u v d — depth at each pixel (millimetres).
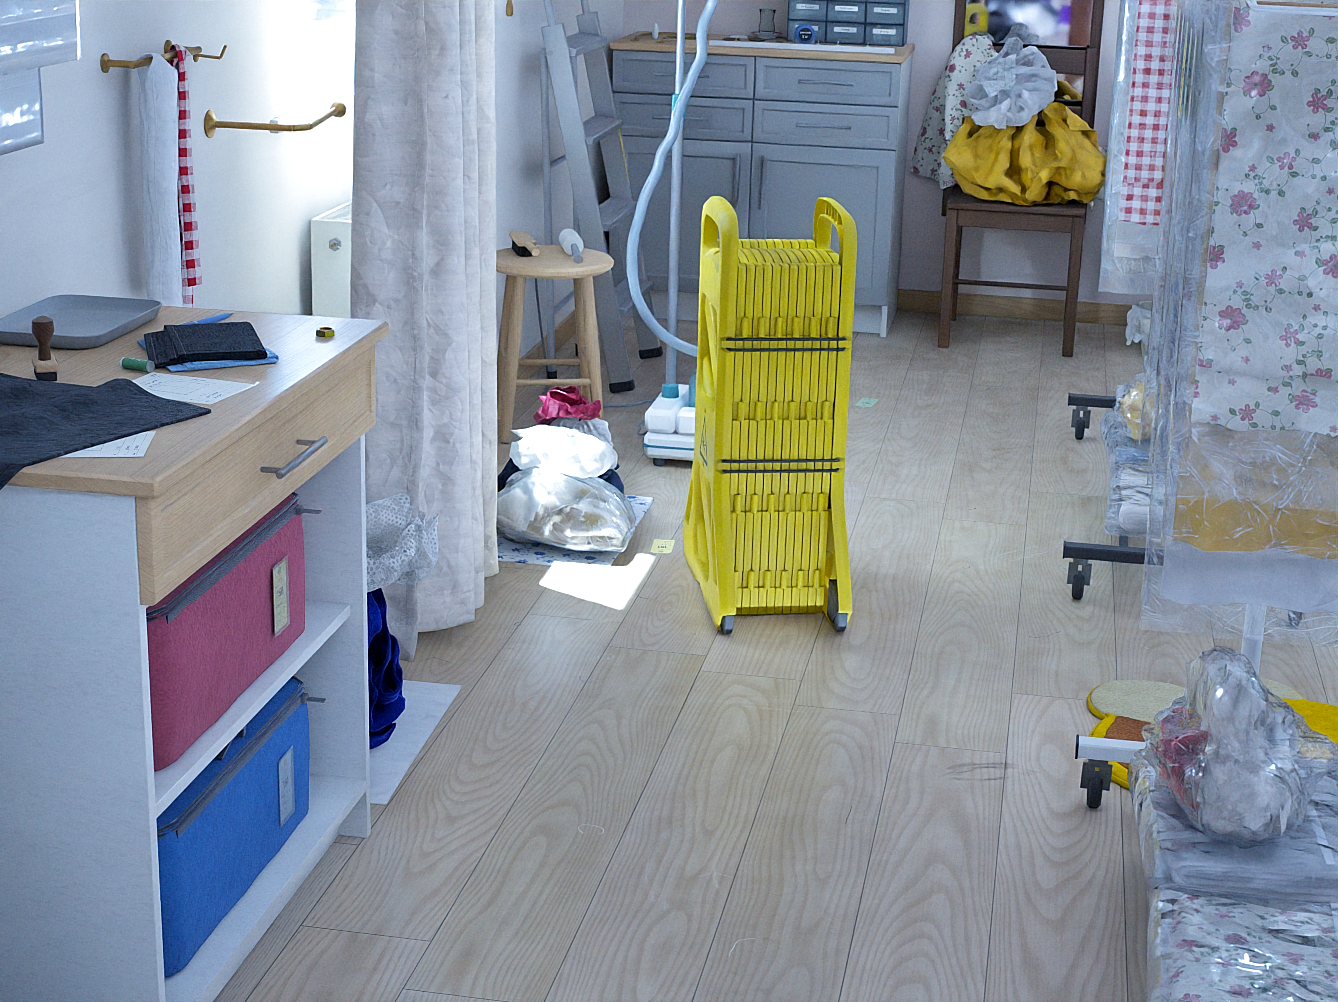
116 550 2322
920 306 6986
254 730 2874
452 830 3282
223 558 2688
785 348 4064
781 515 4166
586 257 5357
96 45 3177
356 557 3114
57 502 2318
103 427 2444
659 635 4106
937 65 6765
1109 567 4572
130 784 2405
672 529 4732
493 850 3222
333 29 4337
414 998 2807
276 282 4004
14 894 2477
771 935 2998
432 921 3007
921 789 3474
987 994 2860
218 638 2674
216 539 2494
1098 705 3796
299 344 2879
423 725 3644
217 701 2689
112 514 2310
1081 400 5481
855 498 4995
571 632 4107
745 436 4108
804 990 2857
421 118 3605
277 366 2760
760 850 3248
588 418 4646
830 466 4151
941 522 4839
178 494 2371
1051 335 6716
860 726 3714
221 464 2490
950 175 6608
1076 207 6328
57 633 2365
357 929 2978
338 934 2963
